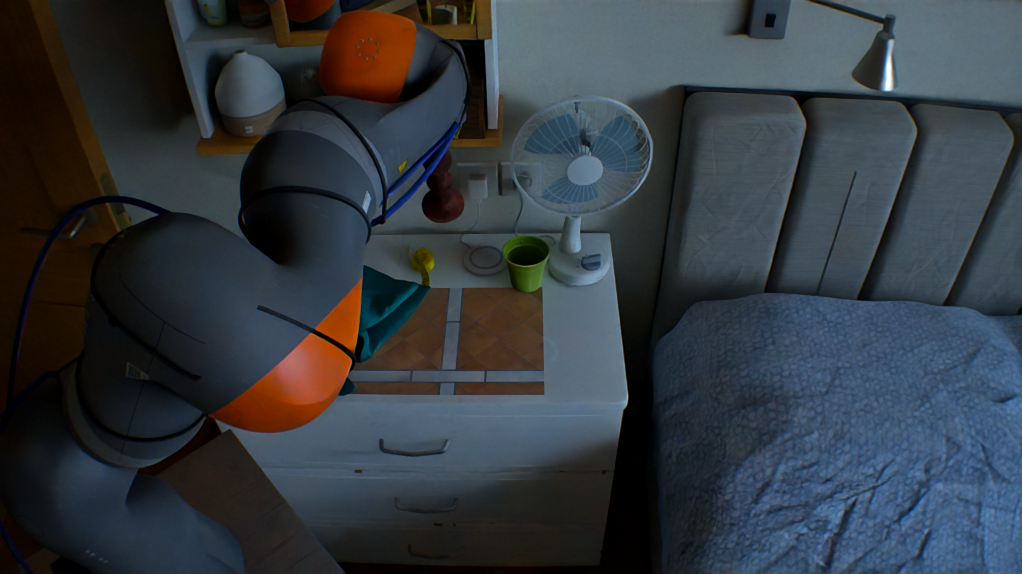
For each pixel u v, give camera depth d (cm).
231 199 165.6
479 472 154.1
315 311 62.2
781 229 157.1
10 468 76.4
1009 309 166.3
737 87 145.3
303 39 123.4
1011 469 122.5
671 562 135.8
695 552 127.1
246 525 118.0
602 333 147.5
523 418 140.7
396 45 82.3
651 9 134.7
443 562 182.6
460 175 159.9
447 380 139.9
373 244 167.6
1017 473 122.3
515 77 145.0
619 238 172.3
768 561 122.4
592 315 151.0
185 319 54.7
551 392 137.6
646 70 143.4
